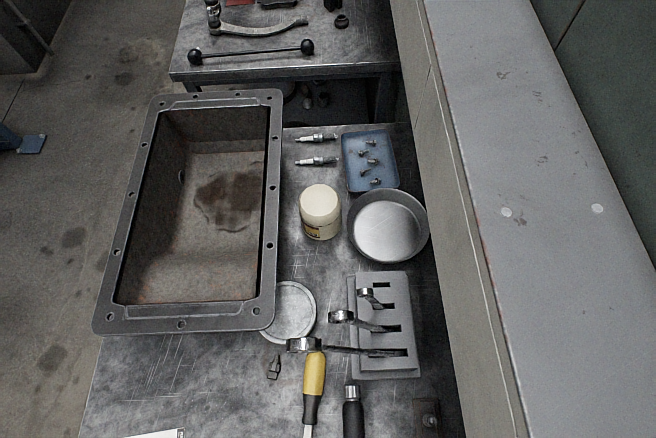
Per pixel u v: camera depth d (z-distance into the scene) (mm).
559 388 192
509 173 254
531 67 301
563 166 255
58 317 1456
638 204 230
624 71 236
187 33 964
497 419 221
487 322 229
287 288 596
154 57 2155
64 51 2211
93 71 2119
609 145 252
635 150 230
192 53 877
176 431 538
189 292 554
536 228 234
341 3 978
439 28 328
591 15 264
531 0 340
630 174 235
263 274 508
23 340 1420
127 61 2148
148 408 555
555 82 292
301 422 538
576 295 214
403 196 679
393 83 1103
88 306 1473
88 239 1613
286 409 547
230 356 585
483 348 238
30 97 2039
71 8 2411
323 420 538
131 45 2213
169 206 661
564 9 293
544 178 251
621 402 188
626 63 234
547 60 304
